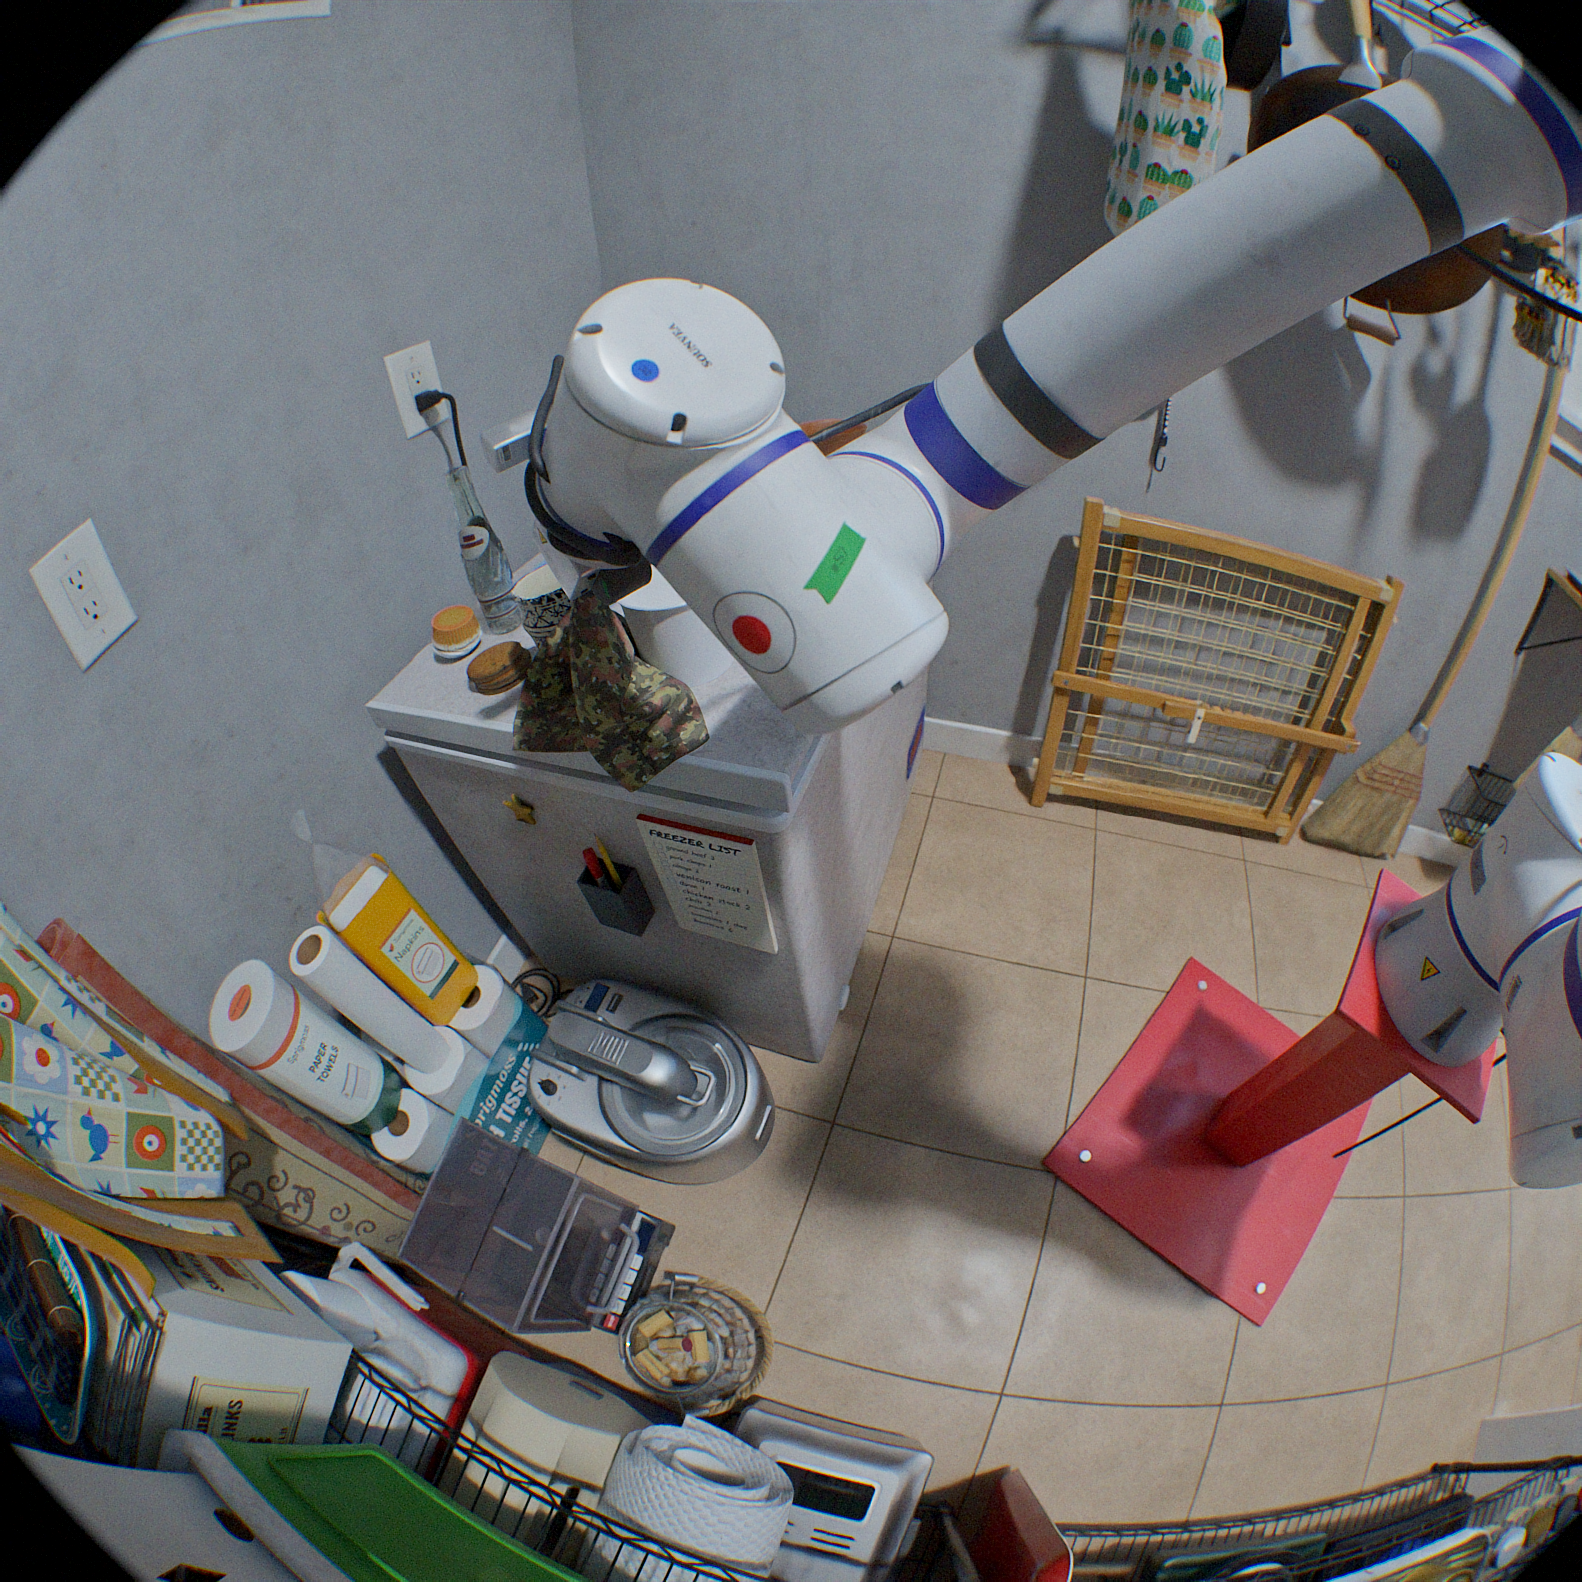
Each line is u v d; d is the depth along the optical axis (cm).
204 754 49.8
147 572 36.9
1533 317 25.6
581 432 22.9
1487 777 96.3
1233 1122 77.3
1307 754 108.0
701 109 59.4
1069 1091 96.1
